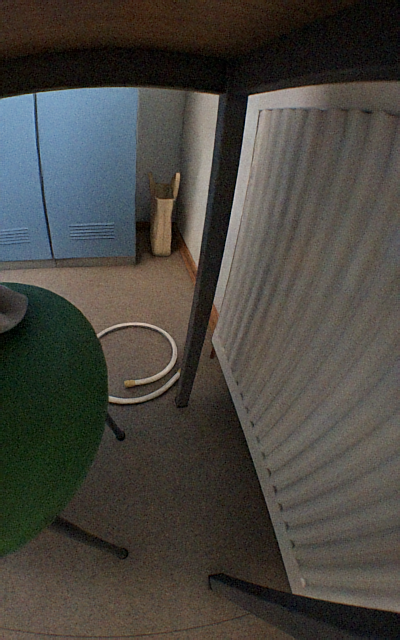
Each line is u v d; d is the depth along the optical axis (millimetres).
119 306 978
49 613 220
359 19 62
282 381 346
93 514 406
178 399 616
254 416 425
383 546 114
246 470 499
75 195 970
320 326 262
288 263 324
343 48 80
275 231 351
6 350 194
